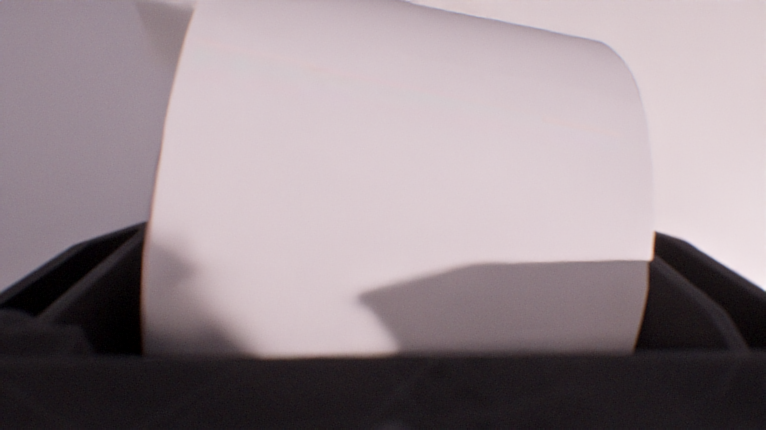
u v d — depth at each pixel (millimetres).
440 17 104
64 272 93
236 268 82
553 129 90
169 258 81
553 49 103
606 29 190
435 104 87
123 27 176
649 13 191
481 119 88
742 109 196
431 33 97
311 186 82
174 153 80
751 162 197
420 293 85
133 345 93
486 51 96
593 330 88
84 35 176
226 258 82
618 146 91
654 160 194
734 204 197
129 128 178
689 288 78
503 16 187
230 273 82
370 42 91
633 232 87
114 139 178
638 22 191
